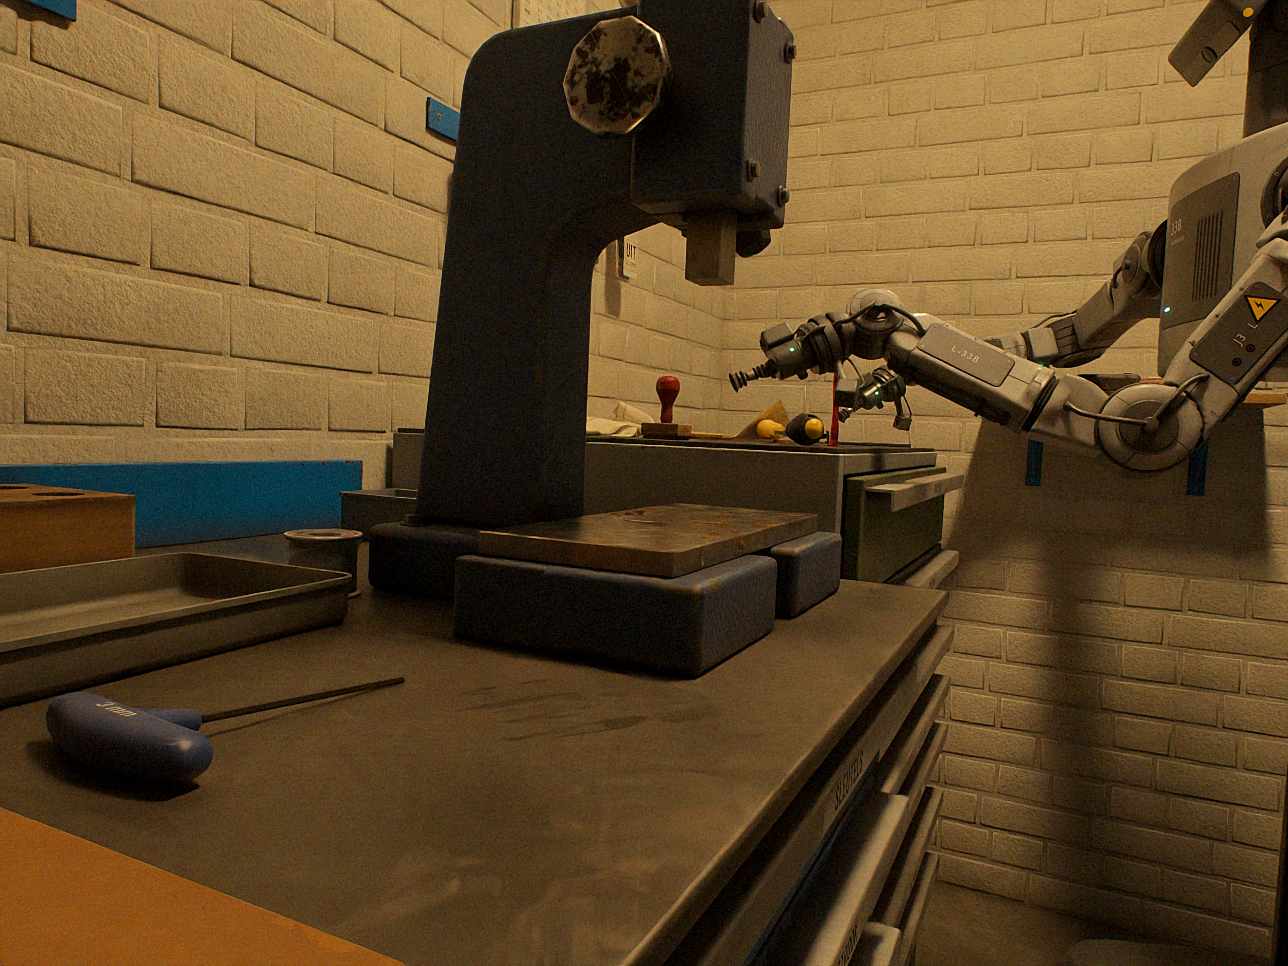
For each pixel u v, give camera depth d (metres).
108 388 0.809
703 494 0.948
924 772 1.277
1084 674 1.875
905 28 1.986
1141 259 1.295
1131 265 1.328
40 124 0.742
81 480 0.762
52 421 0.767
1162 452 0.893
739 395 2.190
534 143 0.635
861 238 2.045
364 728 0.367
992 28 1.909
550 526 0.566
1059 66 1.851
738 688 0.447
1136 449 0.900
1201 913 1.797
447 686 0.430
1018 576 1.924
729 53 0.553
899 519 1.106
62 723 0.316
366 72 1.069
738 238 0.669
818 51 2.072
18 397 0.742
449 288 0.673
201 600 0.599
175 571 0.615
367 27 1.066
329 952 0.186
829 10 2.061
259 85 0.935
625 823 0.288
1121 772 1.848
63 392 0.773
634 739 0.367
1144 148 1.789
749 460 0.924
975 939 1.795
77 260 0.779
